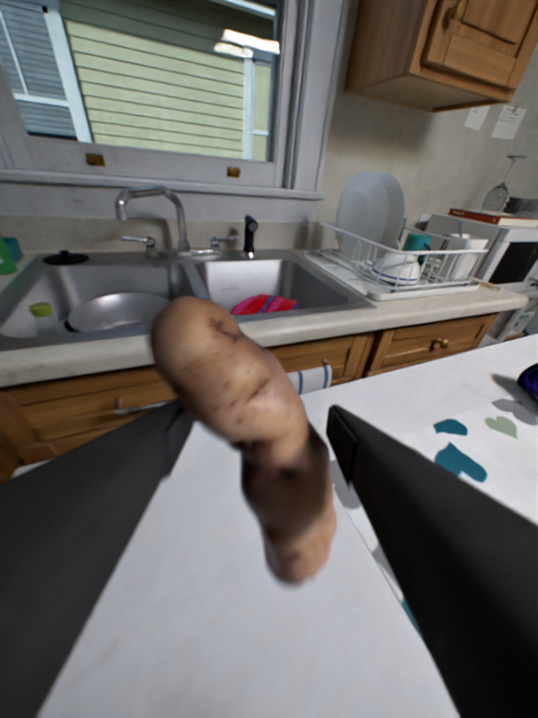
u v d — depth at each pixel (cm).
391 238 81.5
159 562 23.5
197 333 8.6
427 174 116.0
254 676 18.7
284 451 9.9
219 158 89.8
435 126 105.3
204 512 27.1
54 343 43.9
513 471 34.1
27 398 46.5
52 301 69.0
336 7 74.9
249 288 95.7
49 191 74.5
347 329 61.4
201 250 87.0
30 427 50.0
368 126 96.3
